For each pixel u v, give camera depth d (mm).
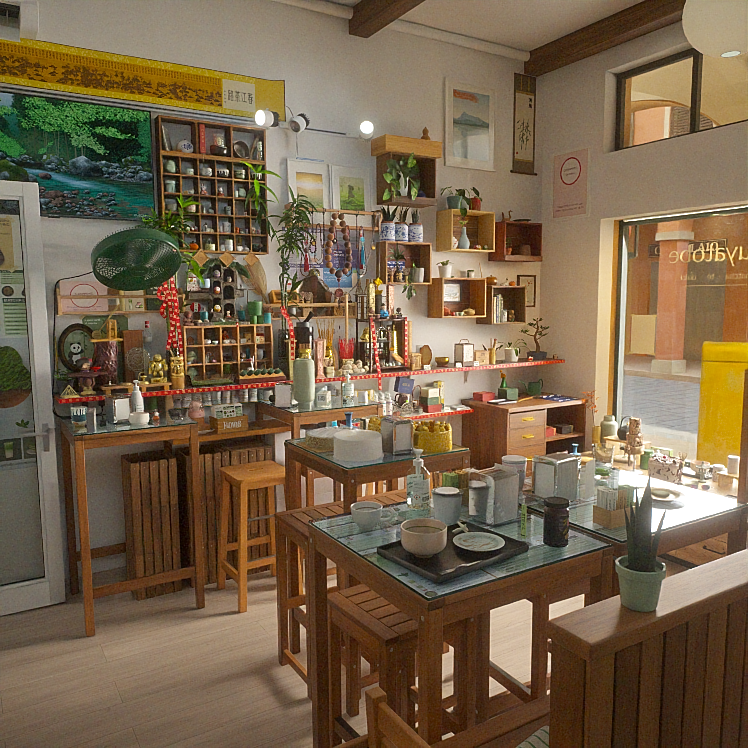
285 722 2713
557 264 5483
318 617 2003
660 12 4284
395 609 2114
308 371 3935
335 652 2219
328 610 2201
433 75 4900
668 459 4378
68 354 3774
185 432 3564
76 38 3666
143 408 4049
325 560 1996
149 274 3607
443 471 5137
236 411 4071
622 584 1113
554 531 1753
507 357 5313
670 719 1149
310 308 4479
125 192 3816
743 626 1244
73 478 3881
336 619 2168
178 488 4083
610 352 5290
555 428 5259
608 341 5265
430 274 4897
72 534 3855
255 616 3616
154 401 3978
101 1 3712
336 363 4662
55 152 3611
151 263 3536
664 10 4260
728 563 1299
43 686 2977
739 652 1246
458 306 5222
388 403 4758
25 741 2608
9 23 3427
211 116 4071
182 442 3821
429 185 4830
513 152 5362
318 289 4577
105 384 3718
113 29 3758
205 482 3954
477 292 5189
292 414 3881
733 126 4168
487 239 5167
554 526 1751
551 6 4466
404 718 2443
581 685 1037
